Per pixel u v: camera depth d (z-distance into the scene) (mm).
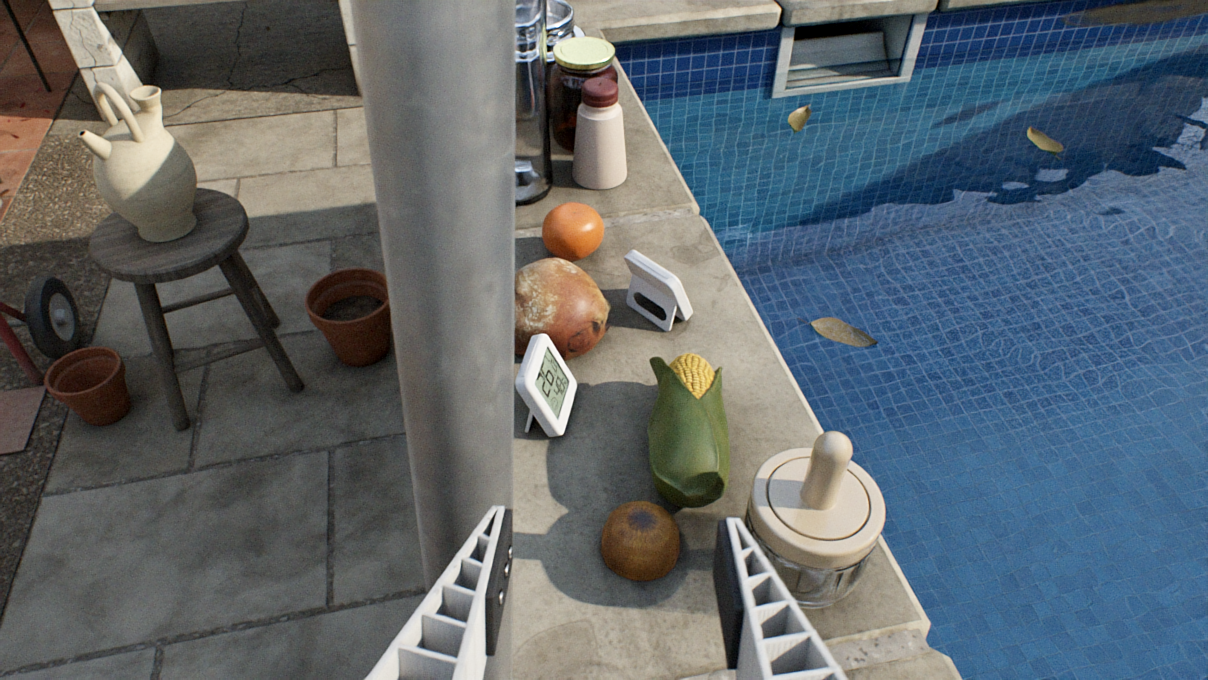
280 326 2097
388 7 126
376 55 133
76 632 1504
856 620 544
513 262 175
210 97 2985
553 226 784
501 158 150
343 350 1934
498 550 185
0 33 3381
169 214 1601
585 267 815
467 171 146
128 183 1527
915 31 1382
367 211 2464
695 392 611
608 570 571
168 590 1563
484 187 149
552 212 795
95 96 1505
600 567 573
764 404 682
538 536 591
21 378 1968
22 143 2753
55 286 1957
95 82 2764
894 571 570
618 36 1261
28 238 2371
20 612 1533
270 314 2057
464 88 135
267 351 2031
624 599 555
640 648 531
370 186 2562
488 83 137
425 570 244
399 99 136
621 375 707
